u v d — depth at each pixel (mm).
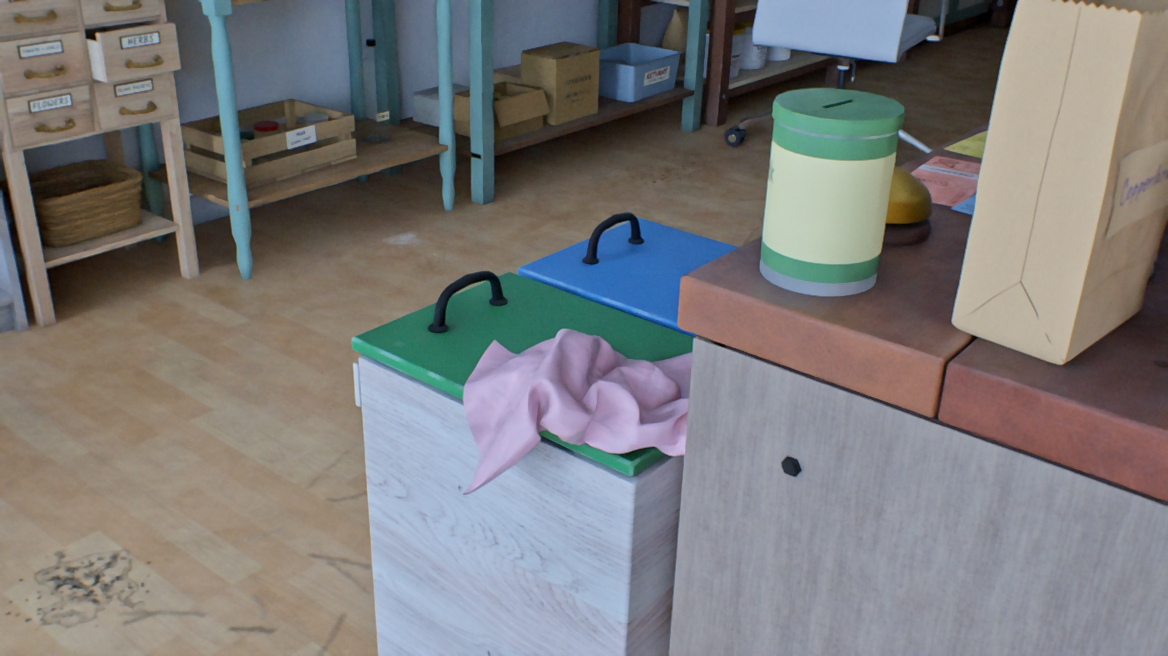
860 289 813
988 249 727
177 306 2890
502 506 1067
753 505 862
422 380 1087
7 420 2362
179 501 2114
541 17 4363
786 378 803
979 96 5146
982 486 731
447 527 1136
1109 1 751
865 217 786
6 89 2522
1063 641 730
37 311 2750
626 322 1189
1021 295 723
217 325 2796
